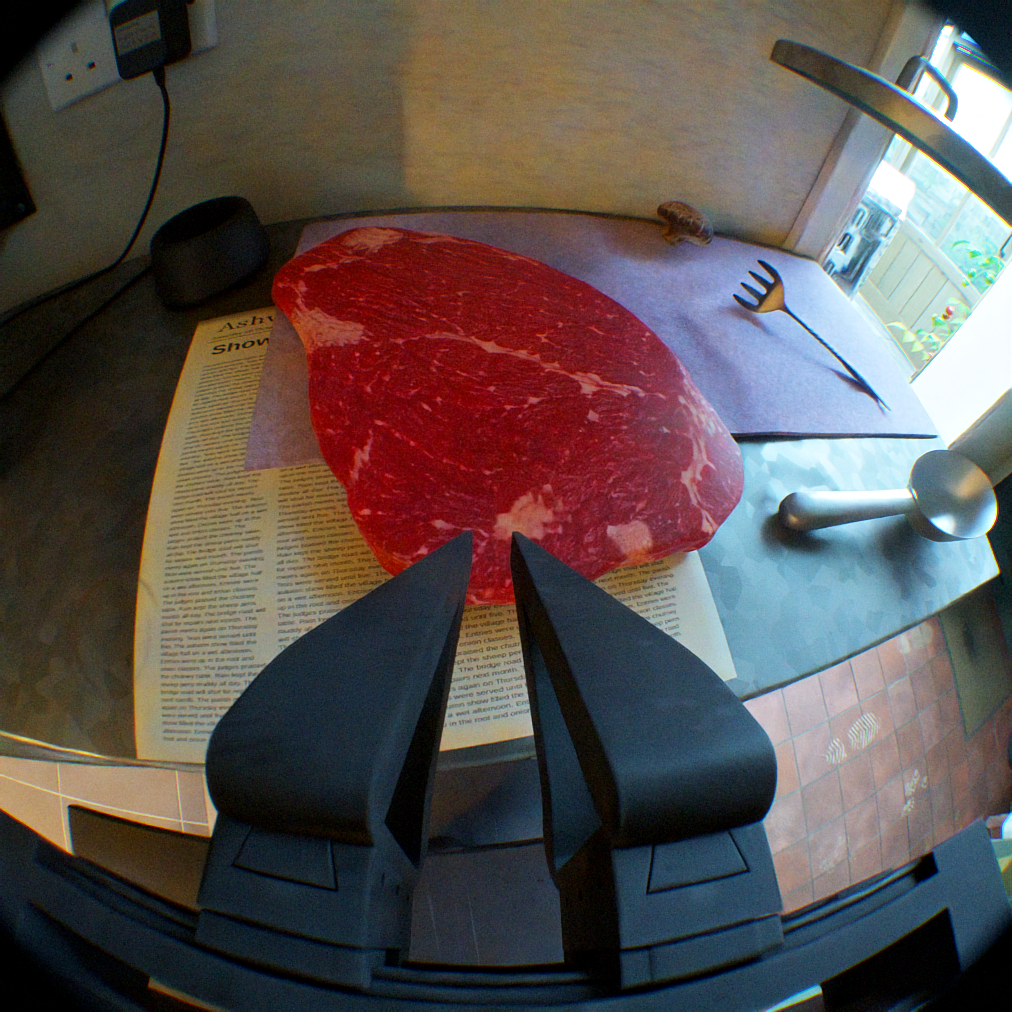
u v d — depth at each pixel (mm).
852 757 948
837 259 1034
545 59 218
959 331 765
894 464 238
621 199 334
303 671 53
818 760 945
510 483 170
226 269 226
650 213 348
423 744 76
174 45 124
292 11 150
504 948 167
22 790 612
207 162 232
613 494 174
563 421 186
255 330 227
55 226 211
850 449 236
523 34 198
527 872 191
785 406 237
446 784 869
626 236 308
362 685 52
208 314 233
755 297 274
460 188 311
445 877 186
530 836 828
